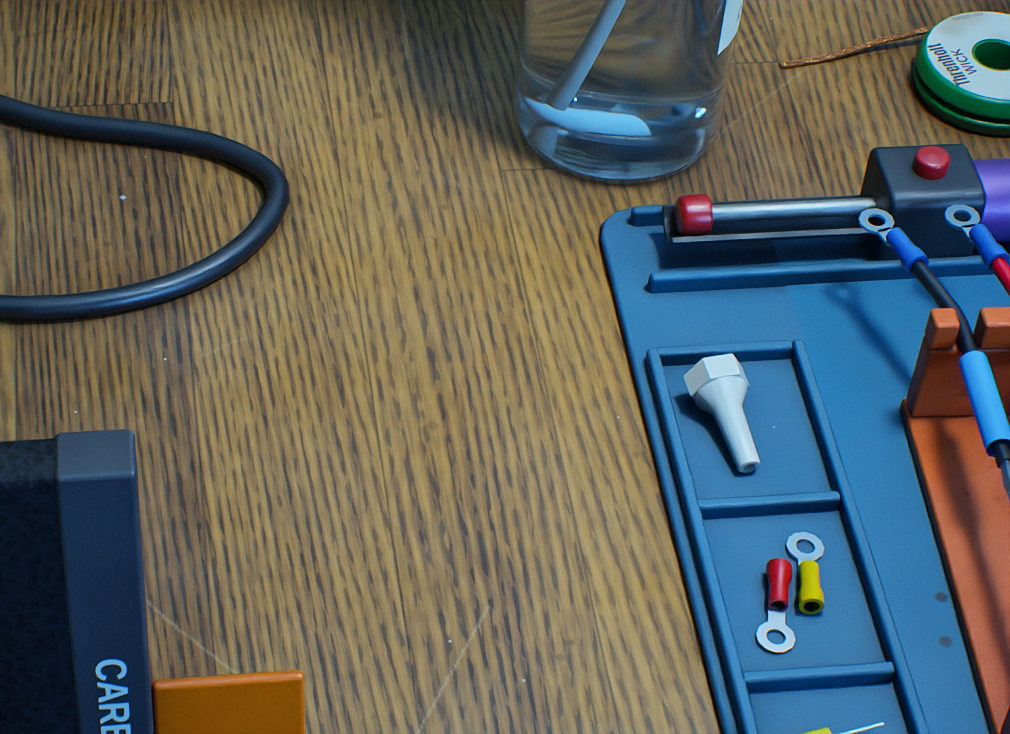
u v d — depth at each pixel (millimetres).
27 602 375
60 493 361
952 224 560
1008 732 481
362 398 556
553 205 605
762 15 663
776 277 580
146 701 391
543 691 499
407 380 560
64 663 384
